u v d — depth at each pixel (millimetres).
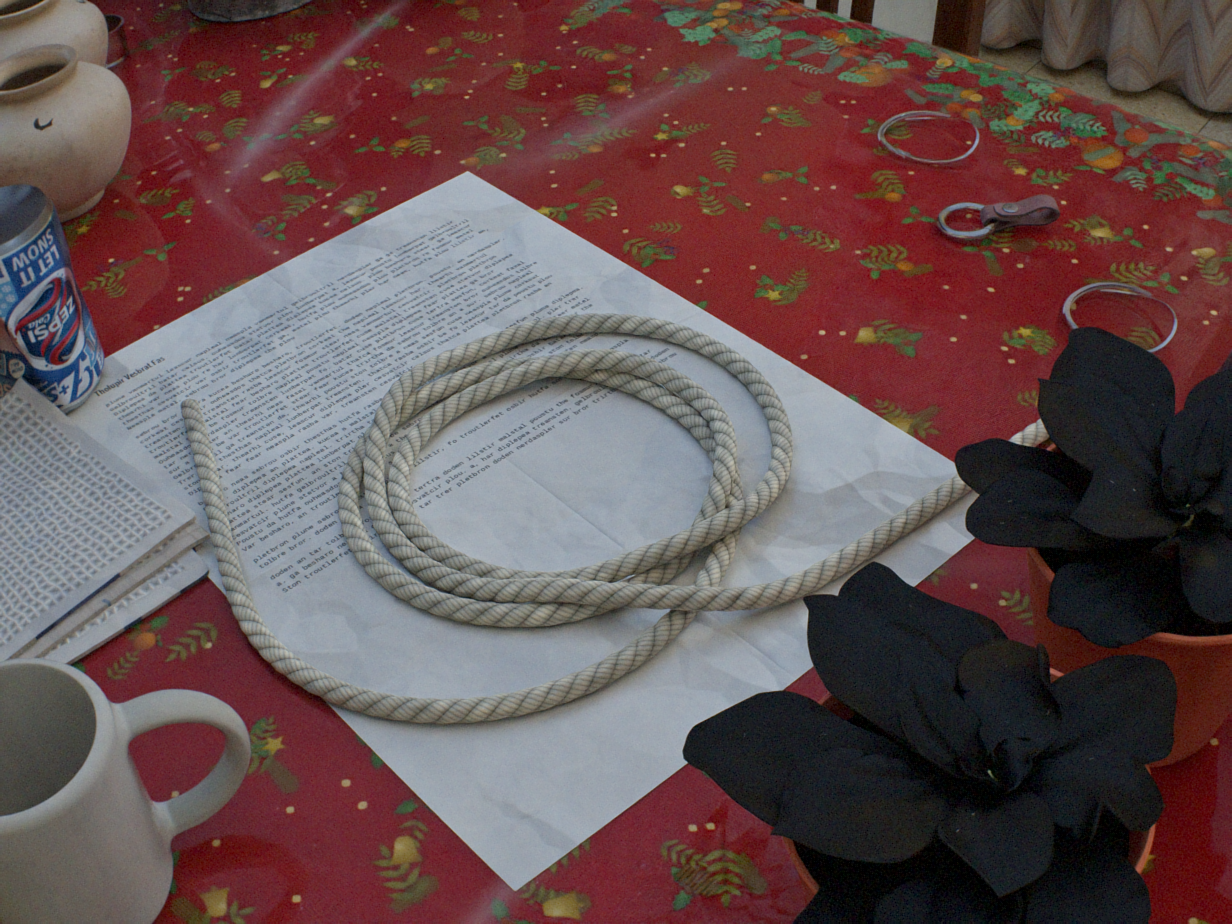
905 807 441
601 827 583
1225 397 547
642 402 771
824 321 815
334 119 1012
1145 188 903
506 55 1067
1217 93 2414
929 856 442
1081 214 883
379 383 793
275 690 642
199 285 873
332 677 634
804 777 444
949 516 700
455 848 579
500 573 673
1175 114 2478
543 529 707
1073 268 843
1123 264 845
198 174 970
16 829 478
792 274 849
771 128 969
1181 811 571
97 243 916
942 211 879
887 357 790
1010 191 905
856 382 776
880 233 876
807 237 875
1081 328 597
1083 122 958
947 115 956
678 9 1107
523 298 842
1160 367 583
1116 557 553
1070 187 907
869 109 984
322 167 964
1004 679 476
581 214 904
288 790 602
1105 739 464
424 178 945
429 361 778
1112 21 2449
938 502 695
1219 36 2343
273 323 838
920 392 768
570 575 666
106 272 891
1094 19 2525
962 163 930
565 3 1126
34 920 512
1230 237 862
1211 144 931
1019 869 421
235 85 1062
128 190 962
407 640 659
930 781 452
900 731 472
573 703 630
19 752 558
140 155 996
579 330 811
